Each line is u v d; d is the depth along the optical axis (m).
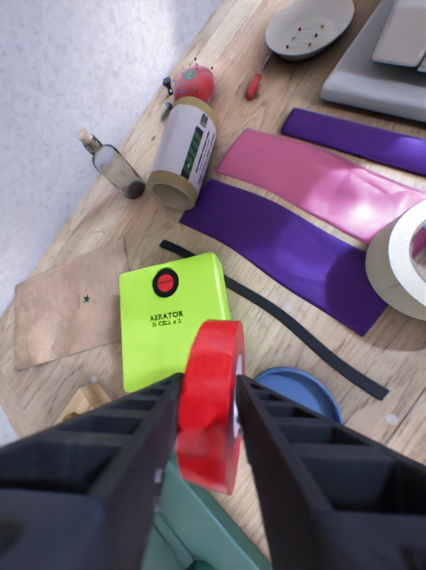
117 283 0.286
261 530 0.183
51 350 0.294
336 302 0.201
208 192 0.273
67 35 0.245
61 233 0.345
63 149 0.306
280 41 0.286
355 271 0.202
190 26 0.350
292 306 0.213
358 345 0.189
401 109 0.205
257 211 0.246
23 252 0.340
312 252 0.218
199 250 0.260
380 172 0.214
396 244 0.163
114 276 0.291
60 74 0.259
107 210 0.324
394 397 0.174
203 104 0.231
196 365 0.079
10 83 0.231
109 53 0.286
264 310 0.221
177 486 0.194
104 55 0.283
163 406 0.056
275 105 0.270
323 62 0.261
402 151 0.203
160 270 0.229
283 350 0.207
